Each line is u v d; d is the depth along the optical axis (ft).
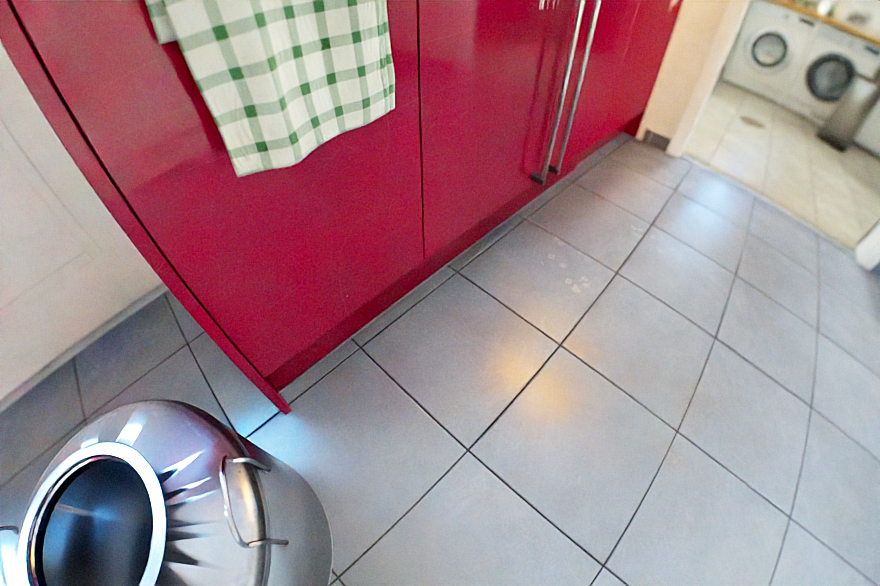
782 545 1.559
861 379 2.258
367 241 1.882
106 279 2.480
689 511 1.785
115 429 1.107
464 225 2.569
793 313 2.782
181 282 1.179
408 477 2.003
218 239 1.211
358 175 1.564
